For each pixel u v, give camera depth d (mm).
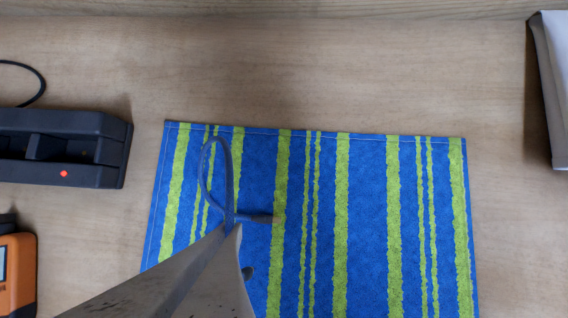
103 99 323
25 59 344
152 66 328
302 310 256
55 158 286
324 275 261
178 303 90
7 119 265
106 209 295
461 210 264
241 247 272
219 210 275
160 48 332
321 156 285
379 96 298
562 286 247
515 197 266
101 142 261
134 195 296
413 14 306
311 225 271
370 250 262
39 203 302
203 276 91
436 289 251
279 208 277
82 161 296
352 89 302
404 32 312
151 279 88
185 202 286
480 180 272
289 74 312
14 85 337
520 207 264
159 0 312
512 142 277
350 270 260
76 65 336
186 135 302
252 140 295
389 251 261
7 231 281
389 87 300
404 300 251
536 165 271
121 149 290
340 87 304
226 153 195
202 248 118
